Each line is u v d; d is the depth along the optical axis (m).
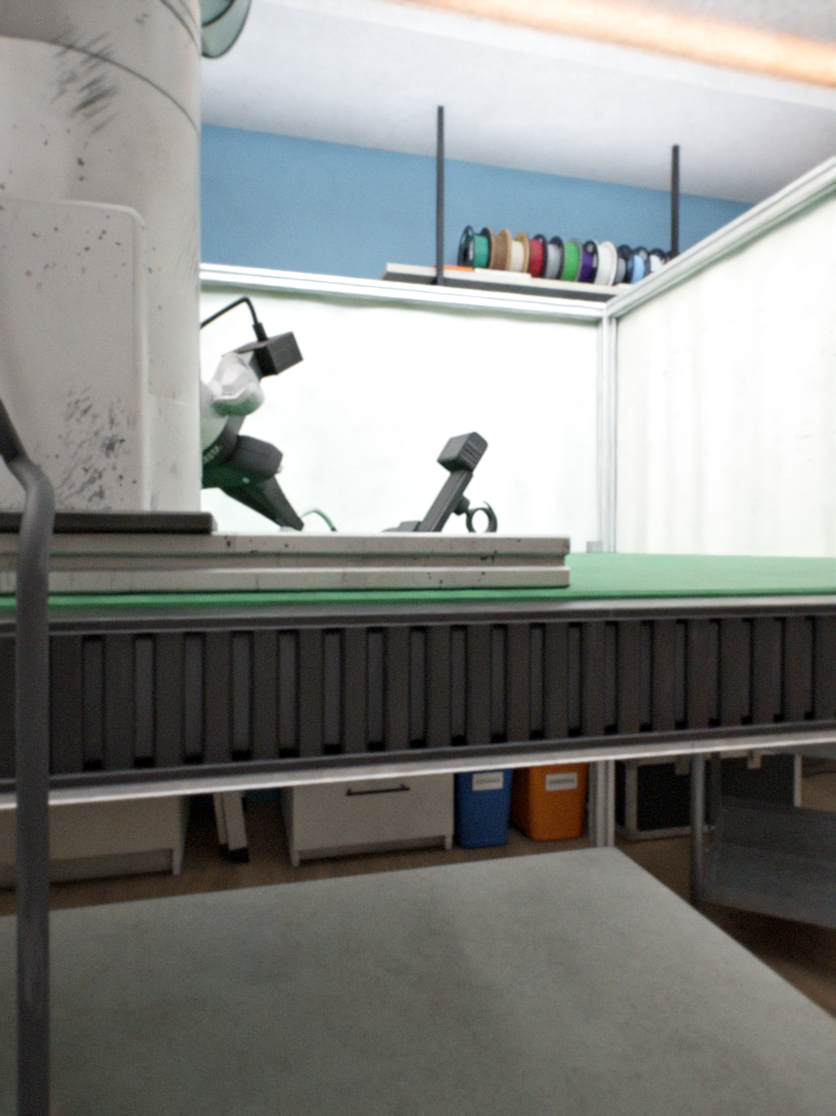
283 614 0.196
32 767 0.152
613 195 2.904
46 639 0.155
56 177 0.217
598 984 1.131
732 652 0.233
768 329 1.205
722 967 1.178
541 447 1.665
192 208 0.257
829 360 1.084
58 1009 1.066
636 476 1.603
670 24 2.292
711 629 0.235
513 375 1.644
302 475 1.515
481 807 2.177
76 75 0.219
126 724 0.186
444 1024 1.036
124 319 0.222
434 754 0.207
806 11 2.234
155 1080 0.926
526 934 1.276
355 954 1.212
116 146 0.226
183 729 0.191
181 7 0.247
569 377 1.682
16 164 0.214
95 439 0.220
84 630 0.183
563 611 0.217
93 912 1.347
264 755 0.195
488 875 1.504
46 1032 0.155
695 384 1.398
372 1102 0.890
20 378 0.214
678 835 2.290
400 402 1.571
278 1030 1.022
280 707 0.199
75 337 0.218
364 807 2.091
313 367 1.523
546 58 2.160
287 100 2.369
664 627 0.227
